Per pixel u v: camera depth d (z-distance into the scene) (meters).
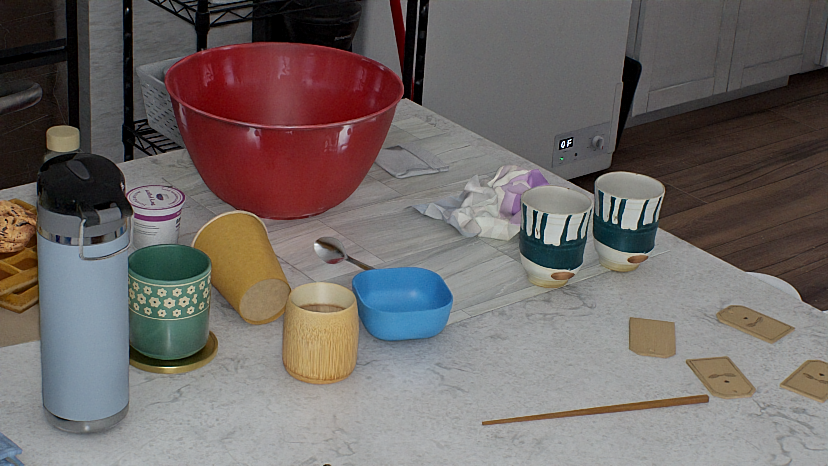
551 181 2.173
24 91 3.078
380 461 1.560
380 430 1.608
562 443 1.609
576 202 1.902
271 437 1.585
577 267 1.883
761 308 1.889
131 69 3.240
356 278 1.793
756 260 4.129
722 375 1.742
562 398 1.684
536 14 4.125
